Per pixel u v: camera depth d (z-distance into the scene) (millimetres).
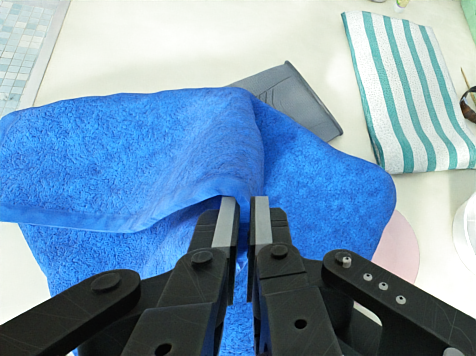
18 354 50
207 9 305
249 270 92
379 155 296
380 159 295
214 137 169
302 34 344
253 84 281
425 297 79
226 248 87
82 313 59
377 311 76
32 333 54
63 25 242
